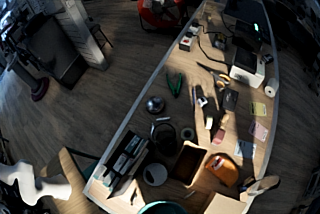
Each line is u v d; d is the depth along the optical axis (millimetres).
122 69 1908
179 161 563
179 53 807
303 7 684
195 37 815
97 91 1817
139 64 1899
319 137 884
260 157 495
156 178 525
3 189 586
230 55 754
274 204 827
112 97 1739
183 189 509
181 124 630
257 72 560
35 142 1638
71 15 1100
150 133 634
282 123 1236
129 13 2597
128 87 1764
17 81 2488
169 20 2272
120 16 2597
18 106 2067
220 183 491
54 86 2031
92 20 1497
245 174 481
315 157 791
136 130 649
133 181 552
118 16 2613
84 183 729
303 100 1253
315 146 876
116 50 2104
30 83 1788
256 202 939
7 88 2551
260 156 497
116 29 2380
